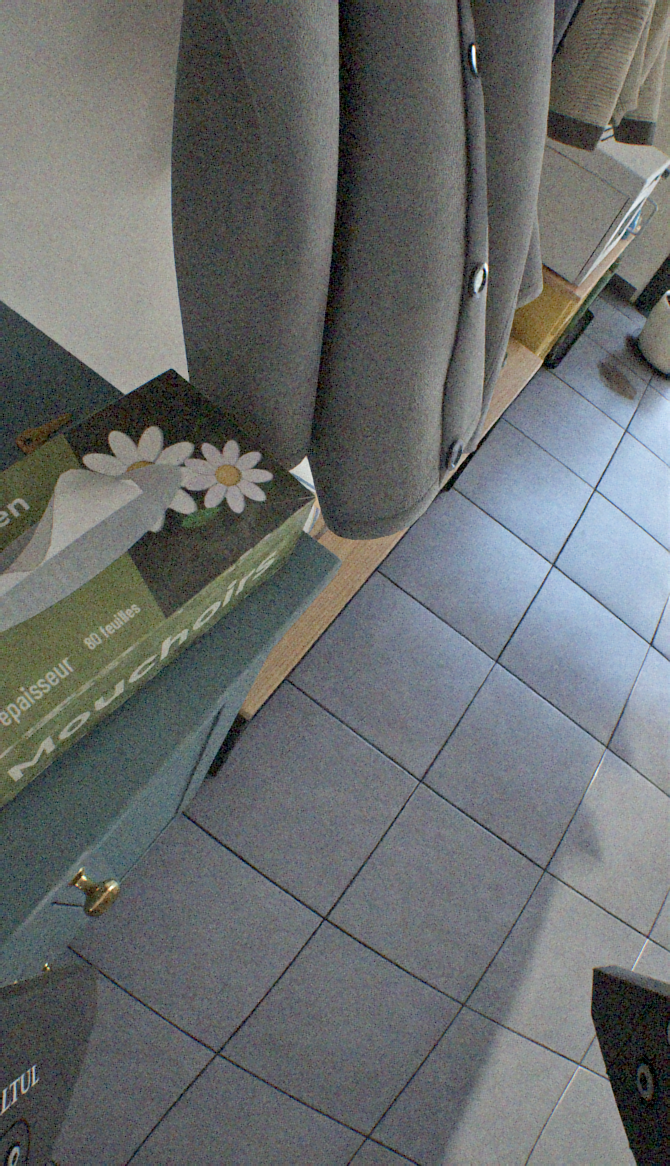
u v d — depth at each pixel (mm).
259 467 352
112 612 294
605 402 2086
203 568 317
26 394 418
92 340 718
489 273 416
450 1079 1032
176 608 304
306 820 1232
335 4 203
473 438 530
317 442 438
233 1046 984
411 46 233
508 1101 1025
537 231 481
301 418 389
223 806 1204
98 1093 871
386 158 275
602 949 1236
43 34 345
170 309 816
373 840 1246
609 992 97
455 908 1217
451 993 1127
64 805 311
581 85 738
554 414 1974
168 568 312
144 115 504
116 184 554
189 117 294
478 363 422
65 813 309
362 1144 932
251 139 282
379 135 266
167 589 307
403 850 1251
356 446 407
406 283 324
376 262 316
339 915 1158
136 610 298
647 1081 74
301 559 416
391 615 1492
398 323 340
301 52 199
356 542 995
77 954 996
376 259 315
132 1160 829
